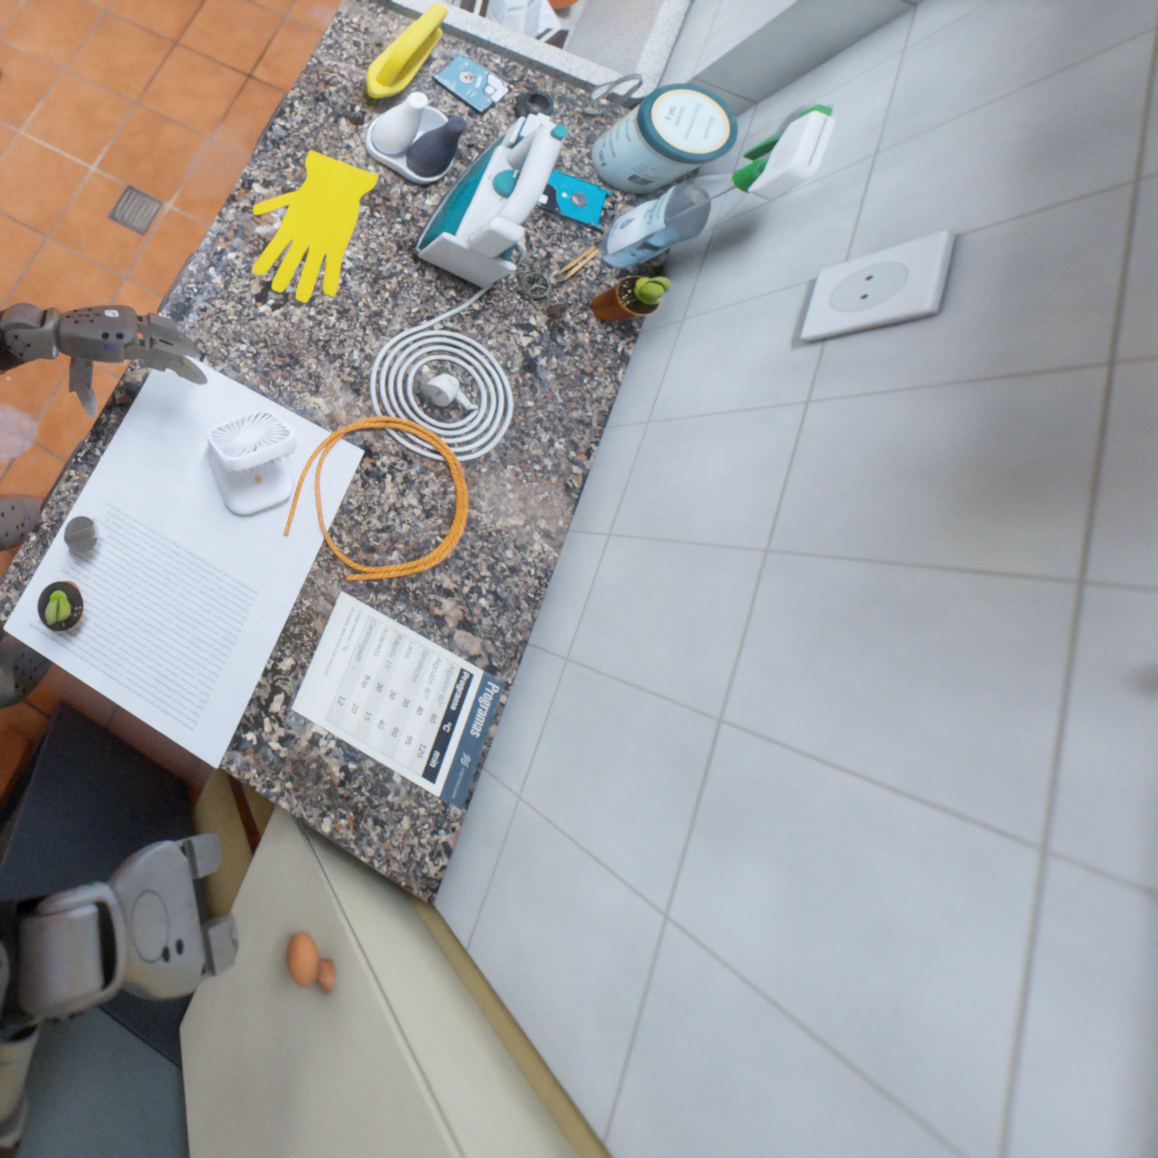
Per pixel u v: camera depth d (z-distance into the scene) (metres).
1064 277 0.359
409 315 0.712
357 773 0.584
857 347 0.453
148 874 0.413
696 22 0.788
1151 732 0.253
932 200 0.457
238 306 0.719
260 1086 0.469
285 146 0.779
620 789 0.447
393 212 0.750
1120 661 0.270
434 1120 0.329
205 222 1.720
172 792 1.250
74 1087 0.558
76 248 1.705
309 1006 0.464
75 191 1.756
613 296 0.671
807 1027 0.300
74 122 1.821
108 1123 0.544
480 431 0.667
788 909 0.329
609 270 0.723
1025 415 0.343
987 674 0.305
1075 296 0.350
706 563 0.476
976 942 0.267
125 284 1.672
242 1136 0.459
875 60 0.580
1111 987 0.233
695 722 0.423
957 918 0.275
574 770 0.490
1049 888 0.256
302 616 0.624
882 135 0.529
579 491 0.653
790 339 0.509
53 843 0.877
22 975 0.350
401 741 0.590
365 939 0.470
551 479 0.657
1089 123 0.388
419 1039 0.387
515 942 0.461
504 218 0.610
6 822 1.262
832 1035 0.291
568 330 0.703
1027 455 0.333
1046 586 0.302
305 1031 0.454
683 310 0.649
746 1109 0.305
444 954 0.524
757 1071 0.308
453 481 0.658
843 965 0.300
